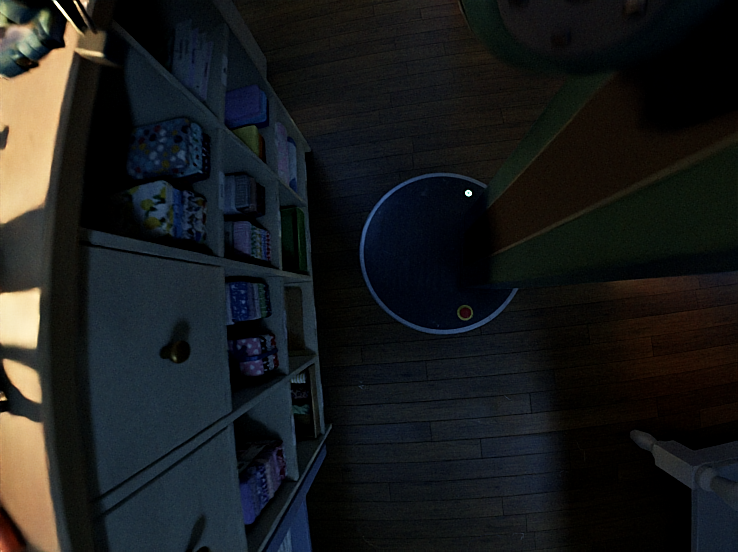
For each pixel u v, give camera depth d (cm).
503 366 95.7
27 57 16.6
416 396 98.4
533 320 96.1
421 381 98.7
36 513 17.6
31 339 19.2
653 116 15.8
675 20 6.2
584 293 94.8
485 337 97.6
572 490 87.8
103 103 40.1
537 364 94.3
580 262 23.9
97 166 54.9
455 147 106.6
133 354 29.8
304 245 98.4
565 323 94.6
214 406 42.1
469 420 95.2
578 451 89.2
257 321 72.8
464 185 79.5
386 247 80.4
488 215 53.8
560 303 95.6
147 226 38.7
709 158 12.3
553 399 92.3
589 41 7.8
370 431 99.0
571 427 90.4
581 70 9.1
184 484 33.6
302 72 119.3
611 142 20.0
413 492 94.6
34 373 18.8
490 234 52.0
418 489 94.6
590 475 87.6
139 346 30.7
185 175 47.2
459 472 93.5
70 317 21.5
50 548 17.1
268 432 69.2
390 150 109.8
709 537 57.9
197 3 49.8
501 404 94.4
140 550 25.4
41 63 23.1
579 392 91.4
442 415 96.5
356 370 102.0
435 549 91.2
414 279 78.2
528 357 95.0
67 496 18.4
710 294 88.5
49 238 20.4
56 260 20.8
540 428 91.8
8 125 22.7
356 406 100.6
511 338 96.4
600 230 21.4
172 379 34.8
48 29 15.5
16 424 18.6
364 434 99.1
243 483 50.5
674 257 14.8
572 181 25.5
